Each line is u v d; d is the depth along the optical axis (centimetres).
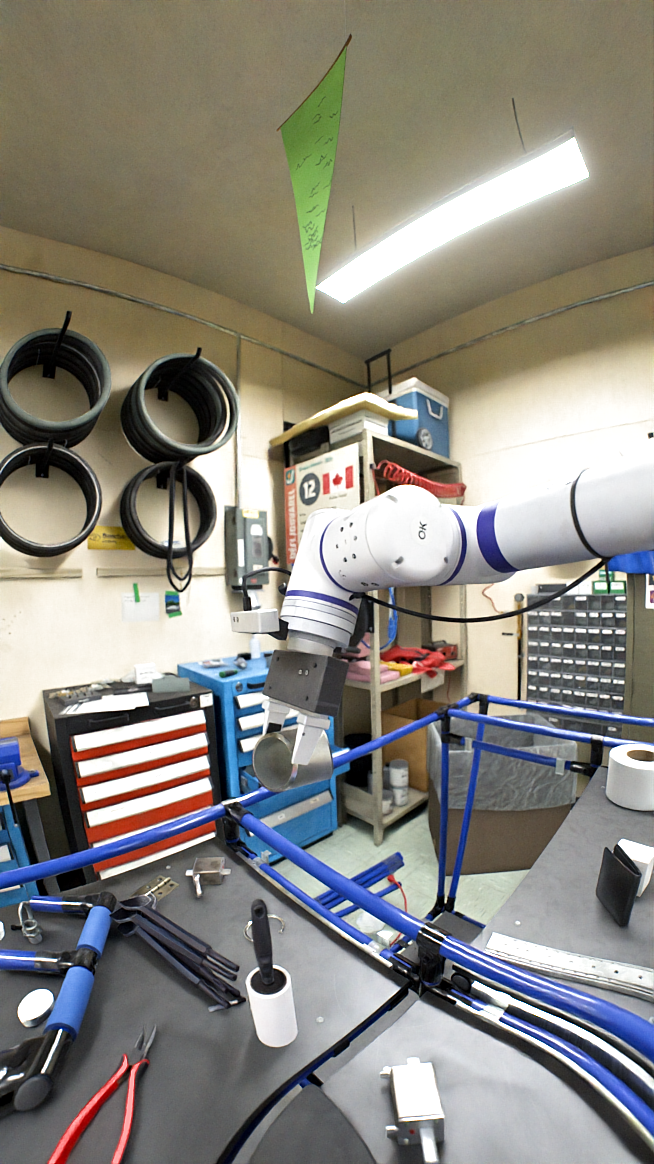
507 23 89.8
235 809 79.0
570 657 210.6
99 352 156.3
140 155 123.0
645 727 155.6
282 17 87.3
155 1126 26.3
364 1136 25.6
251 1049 34.1
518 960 45.0
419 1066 29.7
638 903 51.1
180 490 220.2
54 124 105.9
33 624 169.6
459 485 249.1
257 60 94.9
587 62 96.8
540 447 231.5
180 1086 29.0
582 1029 32.9
